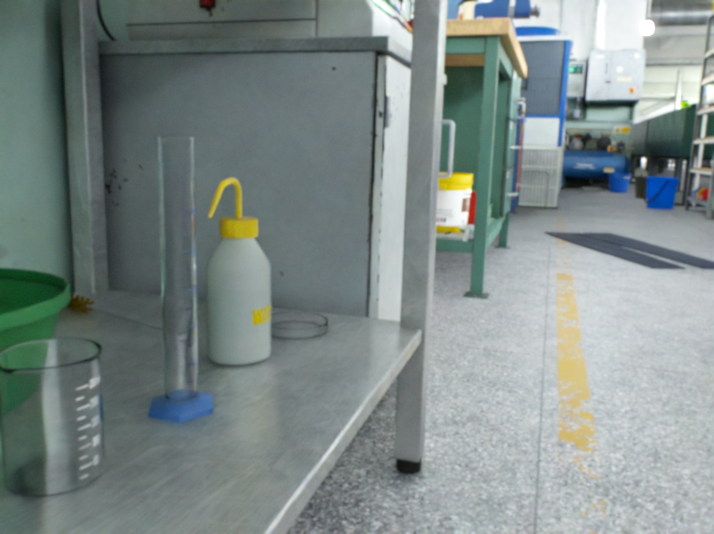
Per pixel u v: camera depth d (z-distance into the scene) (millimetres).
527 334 1660
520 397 1234
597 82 7747
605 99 7752
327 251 973
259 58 954
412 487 896
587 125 8400
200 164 1011
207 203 1019
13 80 925
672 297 2141
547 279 2381
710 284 2377
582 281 2363
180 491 459
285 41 934
